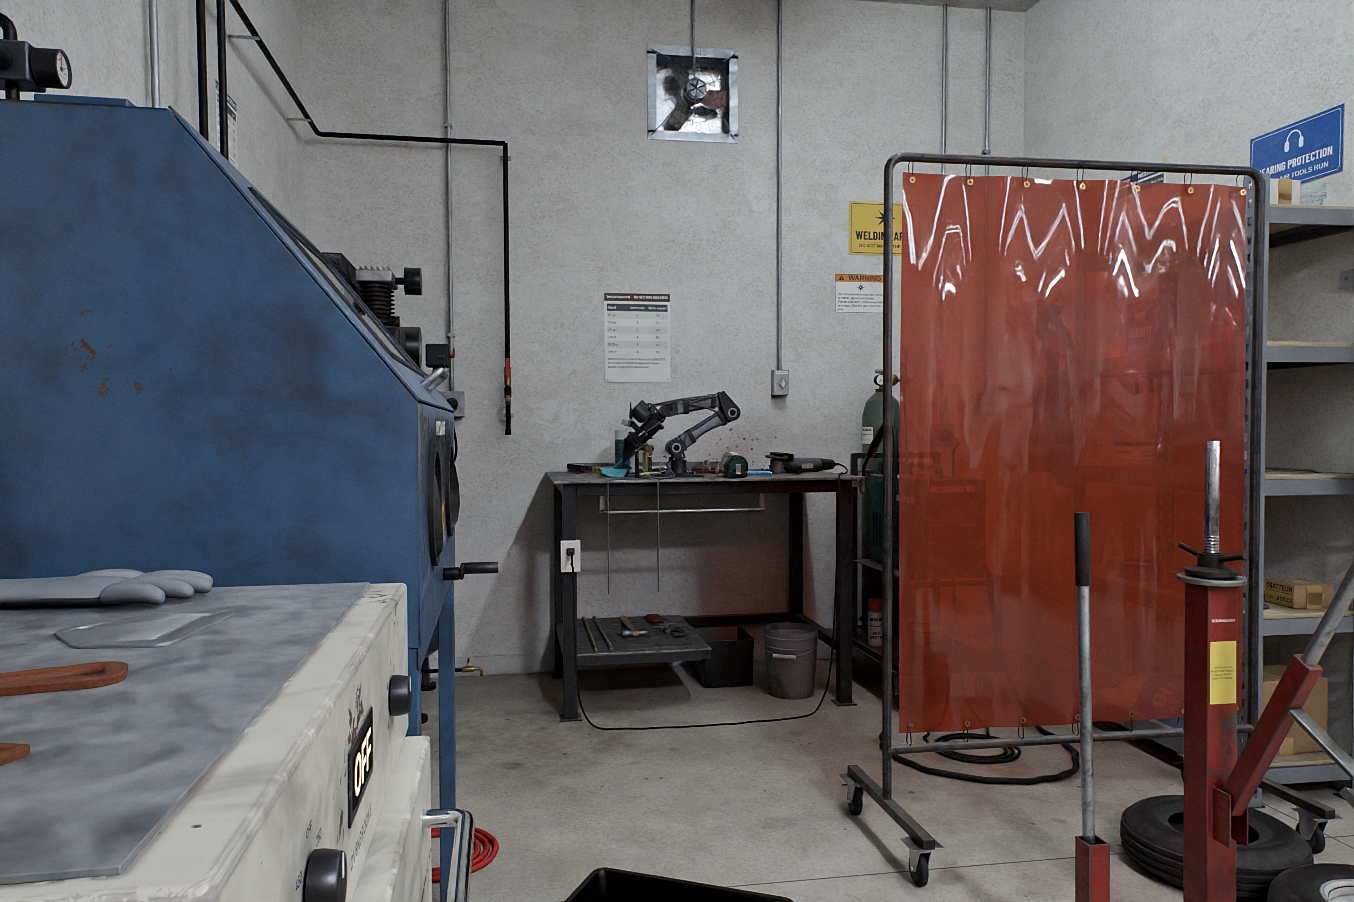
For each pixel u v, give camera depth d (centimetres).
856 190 448.1
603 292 429.0
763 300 441.9
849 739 335.2
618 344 430.6
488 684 408.8
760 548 445.0
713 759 315.5
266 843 46.1
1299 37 303.8
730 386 440.3
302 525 125.6
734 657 402.1
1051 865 239.6
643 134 430.1
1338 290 290.0
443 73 414.5
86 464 121.0
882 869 237.3
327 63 406.3
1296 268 304.9
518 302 422.7
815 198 444.7
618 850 248.3
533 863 241.2
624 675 422.4
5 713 60.0
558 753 322.0
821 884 229.6
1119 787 291.0
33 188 119.1
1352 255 285.3
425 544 138.1
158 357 122.1
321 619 88.5
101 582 95.9
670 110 444.5
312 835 56.9
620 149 428.5
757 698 385.9
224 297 123.2
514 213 421.3
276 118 358.5
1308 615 278.7
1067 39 426.0
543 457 426.5
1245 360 274.2
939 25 452.7
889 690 245.8
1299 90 303.7
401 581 128.0
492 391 421.8
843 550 374.7
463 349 419.2
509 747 328.3
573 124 424.6
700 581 440.5
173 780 48.3
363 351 126.3
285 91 374.2
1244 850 221.7
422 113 413.4
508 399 409.1
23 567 120.1
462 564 179.1
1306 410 301.5
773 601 446.8
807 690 385.7
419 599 128.5
